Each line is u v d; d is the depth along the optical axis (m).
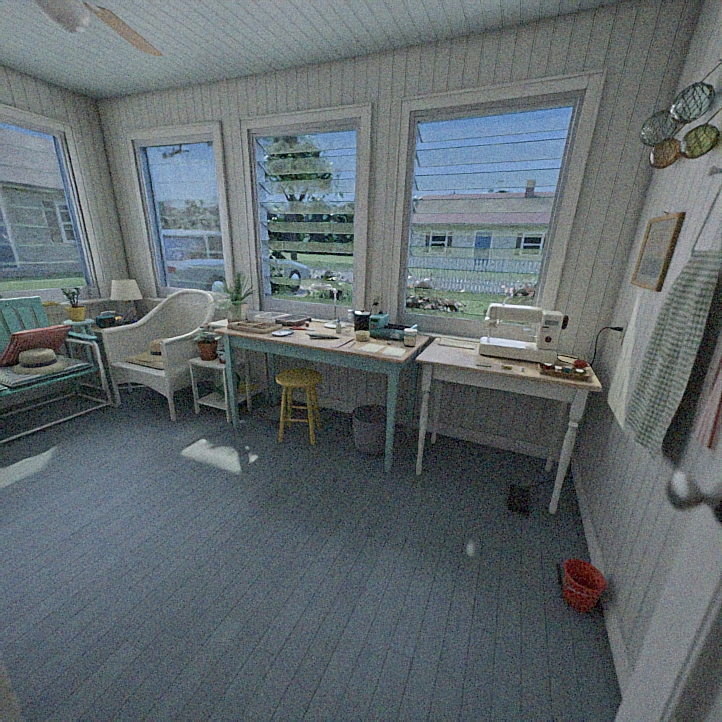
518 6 1.681
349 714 1.053
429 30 1.872
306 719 1.039
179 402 2.970
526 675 1.164
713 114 1.233
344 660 1.182
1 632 1.249
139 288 3.490
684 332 1.031
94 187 3.117
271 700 1.078
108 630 1.255
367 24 1.838
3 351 2.557
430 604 1.371
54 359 2.485
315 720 1.038
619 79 1.721
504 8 1.695
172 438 2.435
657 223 1.527
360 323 2.363
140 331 2.975
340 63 2.191
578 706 1.096
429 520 1.783
